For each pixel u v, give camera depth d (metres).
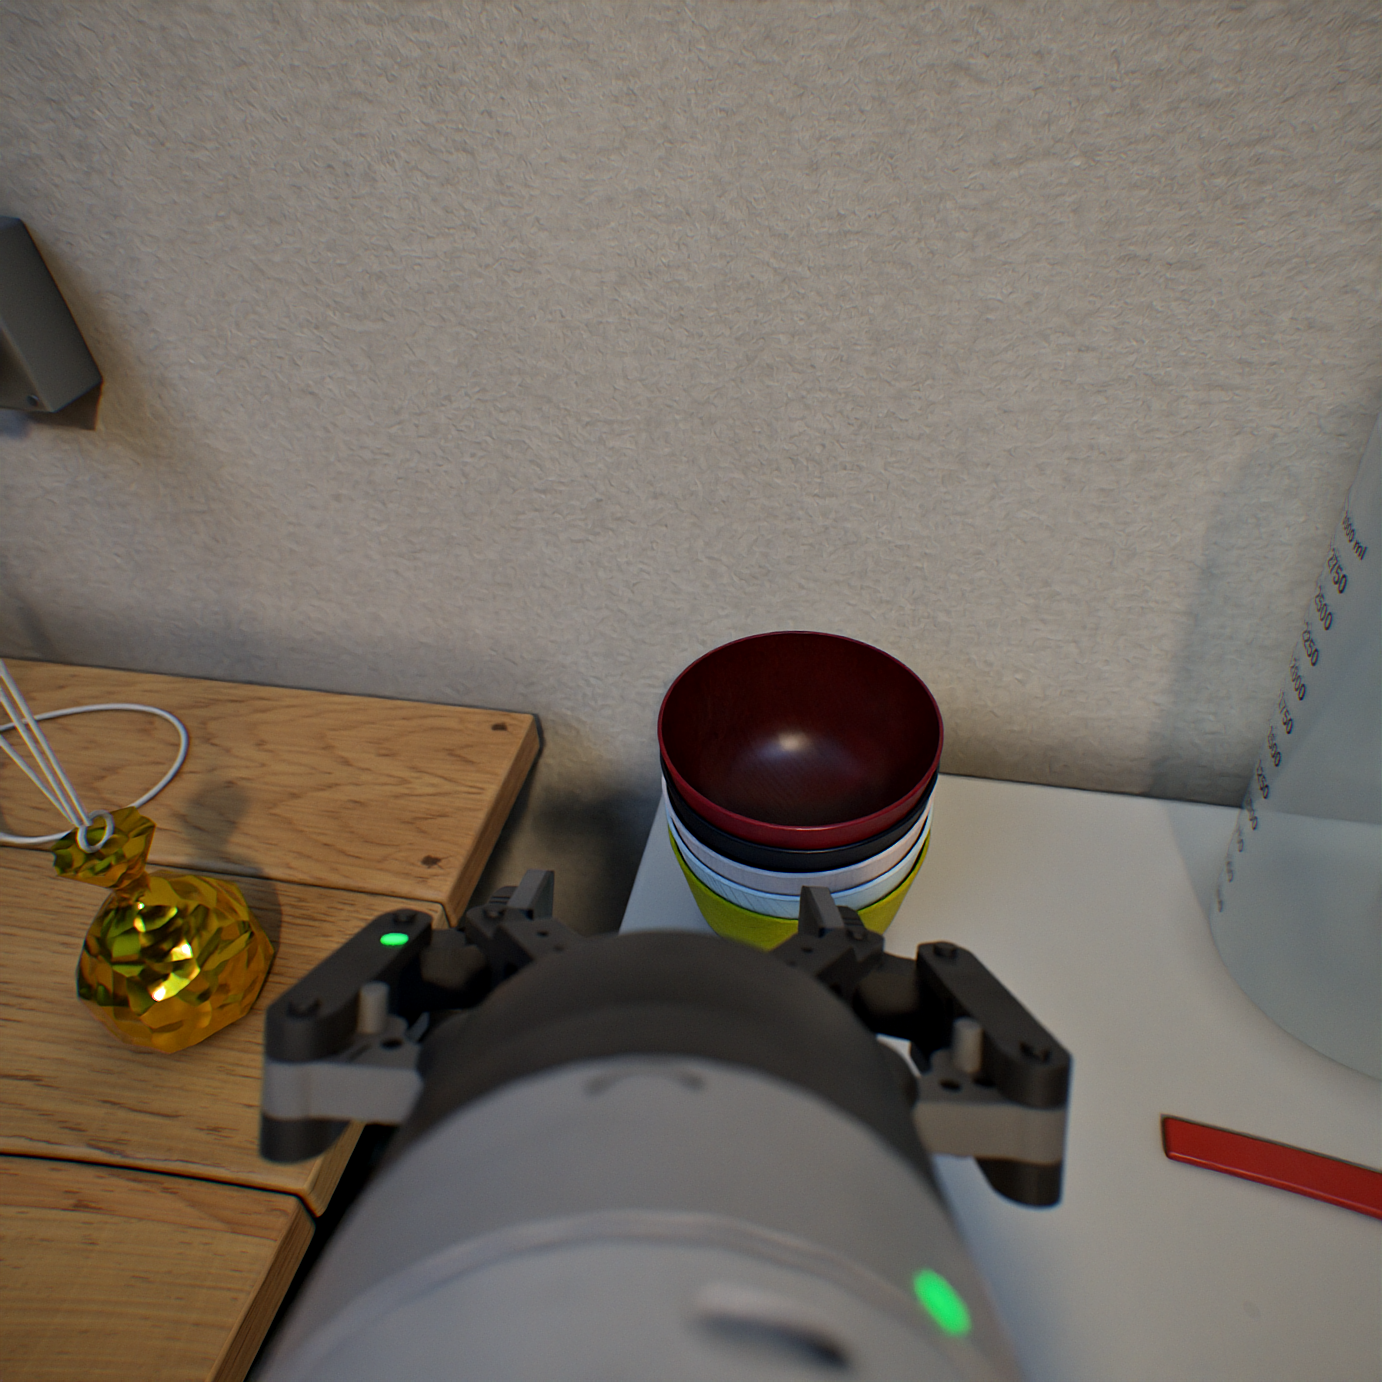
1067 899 0.506
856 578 0.529
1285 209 0.390
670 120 0.410
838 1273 0.082
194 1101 0.429
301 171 0.454
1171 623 0.510
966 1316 0.088
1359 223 0.389
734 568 0.540
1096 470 0.466
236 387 0.532
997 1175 0.178
